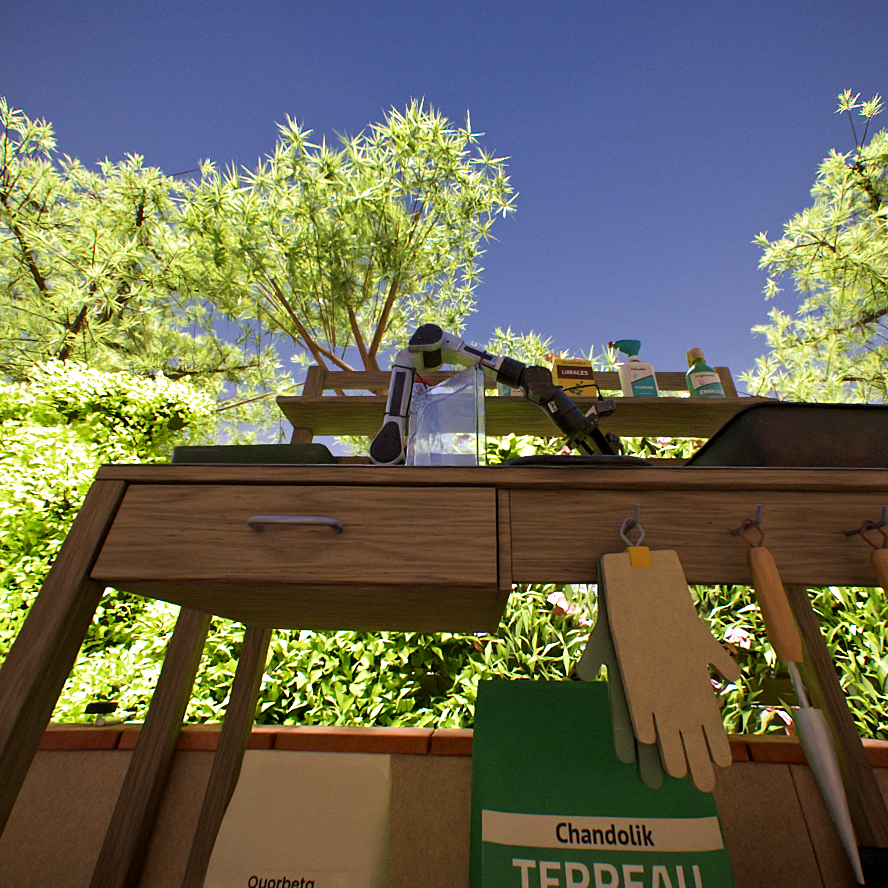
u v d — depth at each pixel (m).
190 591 0.559
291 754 0.647
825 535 0.537
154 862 0.832
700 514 0.553
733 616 1.526
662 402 1.066
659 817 0.552
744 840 0.834
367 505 0.549
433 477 0.560
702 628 0.447
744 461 0.681
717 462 0.749
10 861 0.837
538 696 0.674
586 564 0.525
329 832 0.571
